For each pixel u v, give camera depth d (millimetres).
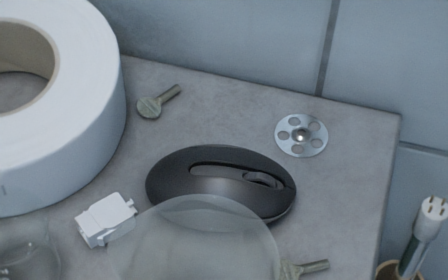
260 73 549
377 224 491
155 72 555
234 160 478
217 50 541
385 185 507
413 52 494
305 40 510
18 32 516
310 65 529
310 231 487
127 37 555
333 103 543
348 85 535
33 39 516
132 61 560
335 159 517
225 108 539
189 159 482
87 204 494
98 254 474
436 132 552
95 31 504
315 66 528
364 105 548
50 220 487
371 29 487
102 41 500
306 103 543
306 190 503
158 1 516
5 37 521
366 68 517
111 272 468
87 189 500
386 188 506
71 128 461
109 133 493
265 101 543
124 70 555
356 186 506
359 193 503
